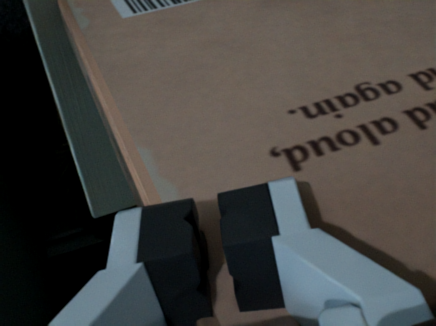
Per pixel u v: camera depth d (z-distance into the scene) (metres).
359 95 0.149
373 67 0.161
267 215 0.090
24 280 0.733
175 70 0.171
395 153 0.127
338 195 0.117
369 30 0.182
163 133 0.143
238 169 0.127
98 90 0.166
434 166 0.122
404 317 0.066
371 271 0.074
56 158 0.769
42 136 1.107
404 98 0.146
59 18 0.243
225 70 0.168
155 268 0.088
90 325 0.076
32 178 1.150
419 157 0.125
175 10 0.213
